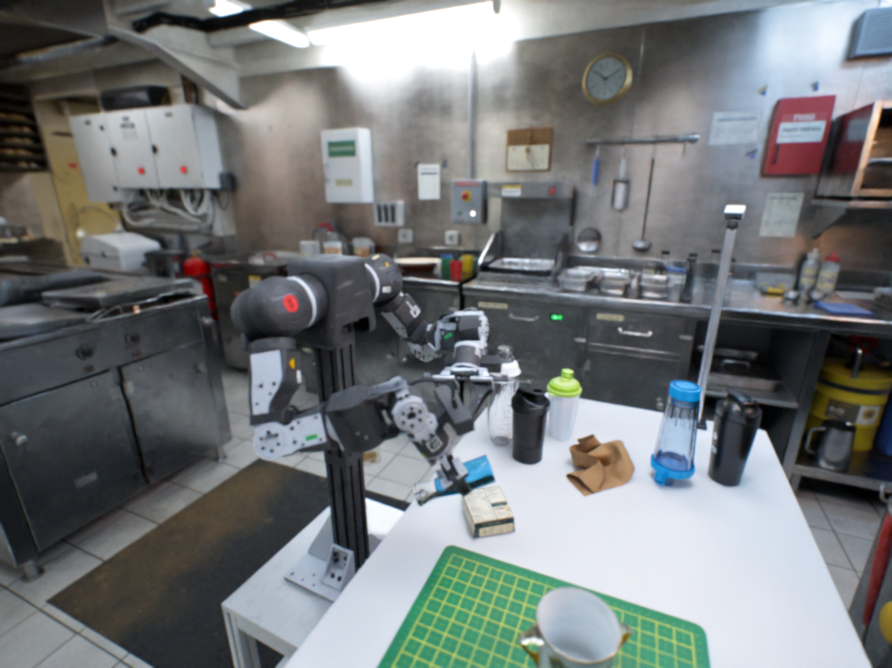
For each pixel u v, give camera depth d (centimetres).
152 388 193.8
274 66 311.6
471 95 260.9
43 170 431.0
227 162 352.6
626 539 89.0
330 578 105.8
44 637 143.1
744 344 243.0
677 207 238.6
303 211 336.8
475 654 66.8
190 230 391.1
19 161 447.3
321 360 93.6
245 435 261.2
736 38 209.3
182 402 207.8
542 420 109.5
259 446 69.9
